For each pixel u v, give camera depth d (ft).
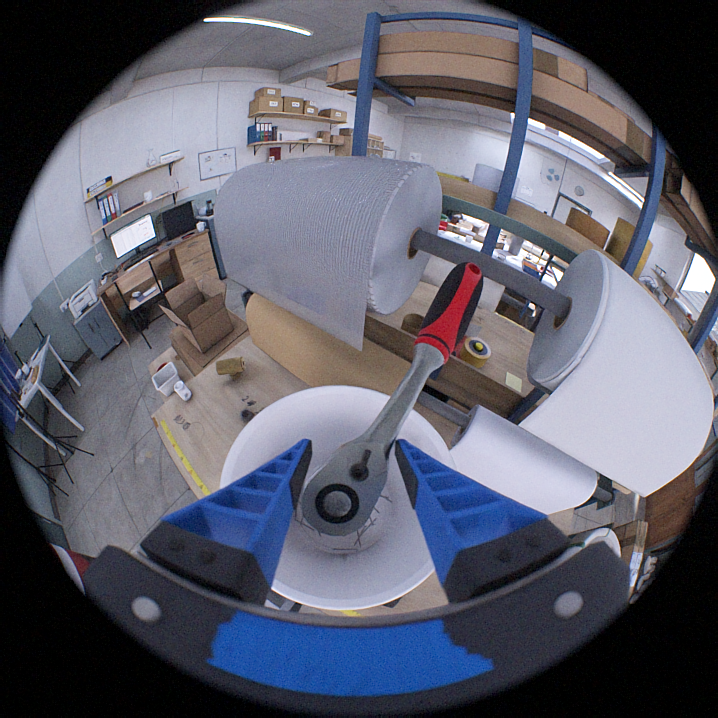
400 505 1.176
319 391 0.972
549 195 10.862
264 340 1.863
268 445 0.941
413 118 12.539
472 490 0.203
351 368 1.414
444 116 9.506
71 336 3.462
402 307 2.942
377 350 1.452
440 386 2.132
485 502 0.190
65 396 3.037
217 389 1.850
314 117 7.238
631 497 2.368
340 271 0.739
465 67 0.471
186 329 2.392
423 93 0.960
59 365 2.803
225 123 4.897
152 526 2.173
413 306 2.983
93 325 3.821
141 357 4.988
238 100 4.383
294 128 7.589
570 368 0.470
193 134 4.209
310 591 0.447
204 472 1.315
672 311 3.364
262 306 1.726
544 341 0.727
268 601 1.530
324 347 1.489
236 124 5.310
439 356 0.416
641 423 0.313
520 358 2.473
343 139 9.638
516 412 1.735
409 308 2.941
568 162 7.887
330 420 1.130
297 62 3.687
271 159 7.516
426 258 1.075
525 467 1.008
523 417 1.808
